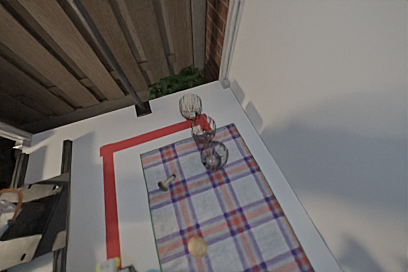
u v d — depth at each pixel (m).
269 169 0.447
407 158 0.181
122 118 0.561
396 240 0.219
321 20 0.222
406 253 0.212
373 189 0.226
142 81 1.164
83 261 0.370
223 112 0.549
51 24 0.706
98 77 1.014
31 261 0.376
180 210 0.409
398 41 0.160
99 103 1.226
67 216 0.396
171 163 0.471
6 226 0.328
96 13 0.726
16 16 0.669
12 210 0.328
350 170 0.250
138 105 0.535
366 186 0.234
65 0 0.677
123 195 0.436
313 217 0.373
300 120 0.317
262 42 0.351
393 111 0.180
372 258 0.262
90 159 0.493
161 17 0.861
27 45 0.743
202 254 0.327
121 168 0.473
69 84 0.988
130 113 0.570
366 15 0.176
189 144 0.497
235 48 0.472
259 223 0.386
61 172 0.457
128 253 0.373
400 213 0.204
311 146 0.311
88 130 0.545
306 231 0.374
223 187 0.430
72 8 0.707
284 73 0.318
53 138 0.537
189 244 0.341
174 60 1.114
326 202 0.319
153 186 0.442
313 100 0.274
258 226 0.383
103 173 0.469
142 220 0.404
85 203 0.431
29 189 0.423
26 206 0.358
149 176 0.456
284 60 0.308
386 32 0.166
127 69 1.034
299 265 0.345
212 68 1.080
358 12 0.182
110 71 1.029
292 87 0.310
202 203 0.414
